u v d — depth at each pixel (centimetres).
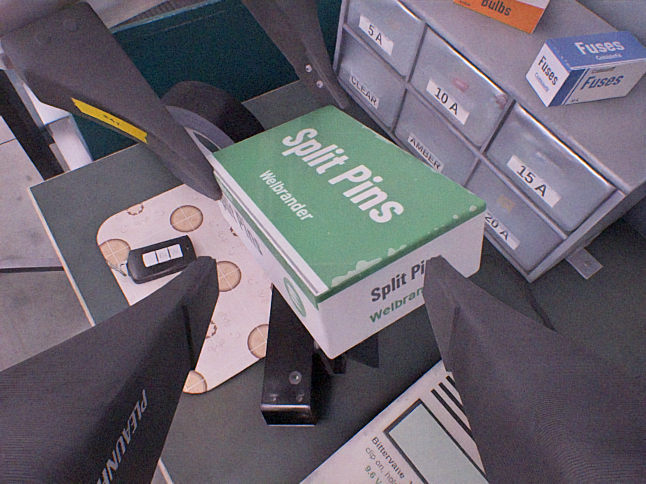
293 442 41.0
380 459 35.4
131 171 54.1
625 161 38.3
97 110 16.3
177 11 56.9
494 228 52.0
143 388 7.3
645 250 55.1
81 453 5.6
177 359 9.0
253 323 45.8
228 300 46.8
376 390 43.9
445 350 10.0
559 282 51.8
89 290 46.3
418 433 36.4
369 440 36.0
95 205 51.3
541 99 41.1
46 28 15.4
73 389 6.5
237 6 61.0
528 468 6.2
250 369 43.8
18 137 85.2
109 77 16.0
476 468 35.5
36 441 5.5
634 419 5.9
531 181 44.6
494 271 51.7
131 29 55.0
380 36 53.0
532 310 49.7
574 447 5.5
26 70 15.2
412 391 38.3
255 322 45.9
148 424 7.5
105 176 53.4
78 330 132.3
